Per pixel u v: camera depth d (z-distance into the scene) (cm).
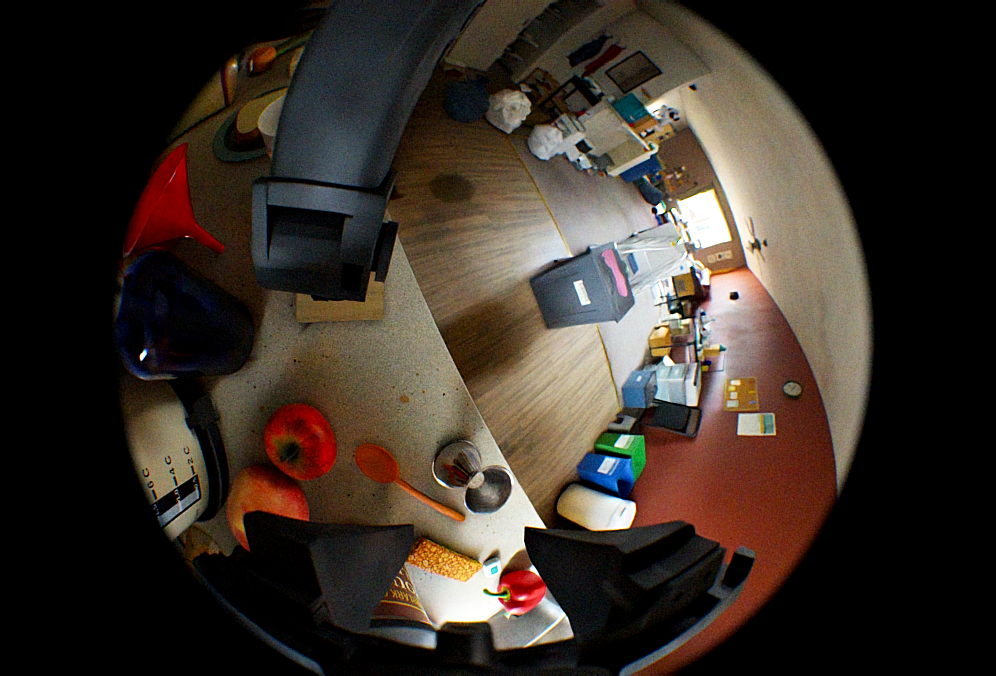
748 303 267.4
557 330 168.4
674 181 498.6
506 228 152.8
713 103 98.4
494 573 22.7
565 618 42.6
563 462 160.8
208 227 9.6
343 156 5.4
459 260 130.4
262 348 14.6
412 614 7.8
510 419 138.1
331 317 17.8
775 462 63.4
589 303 125.6
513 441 137.6
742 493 71.7
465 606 20.3
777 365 126.9
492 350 136.3
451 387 25.1
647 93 126.4
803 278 79.8
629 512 110.4
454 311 125.8
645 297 284.8
